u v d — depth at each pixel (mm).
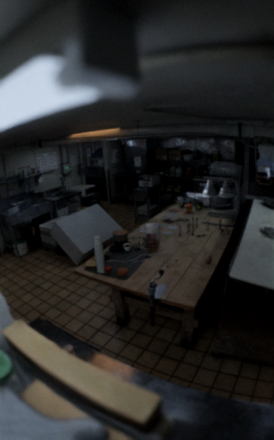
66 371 391
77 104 658
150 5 143
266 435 553
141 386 963
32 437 205
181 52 248
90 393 343
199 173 6066
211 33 196
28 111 239
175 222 3221
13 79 181
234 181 2882
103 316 2725
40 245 4809
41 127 1211
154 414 317
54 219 4688
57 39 130
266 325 1539
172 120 1584
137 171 6847
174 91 557
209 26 179
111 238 4427
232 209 3268
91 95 193
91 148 8296
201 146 6406
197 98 658
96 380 374
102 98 609
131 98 647
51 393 321
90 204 5615
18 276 3607
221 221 3147
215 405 797
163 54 261
